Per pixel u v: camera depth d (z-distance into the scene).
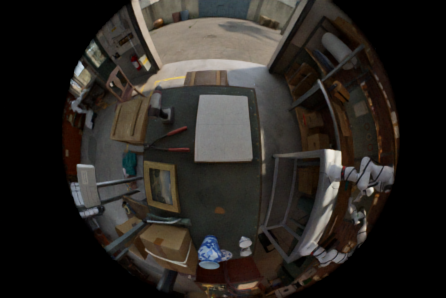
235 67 1.708
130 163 0.610
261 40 2.288
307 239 0.335
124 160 0.628
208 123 0.529
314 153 0.628
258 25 3.038
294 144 1.494
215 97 0.569
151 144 0.478
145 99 0.615
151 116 0.342
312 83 1.465
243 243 0.392
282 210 1.222
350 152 0.614
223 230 0.431
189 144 0.526
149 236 0.206
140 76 1.440
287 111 1.620
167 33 2.071
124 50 0.534
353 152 0.639
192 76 0.939
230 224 0.447
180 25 2.371
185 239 0.307
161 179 0.437
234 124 0.546
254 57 1.891
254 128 0.592
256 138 0.580
